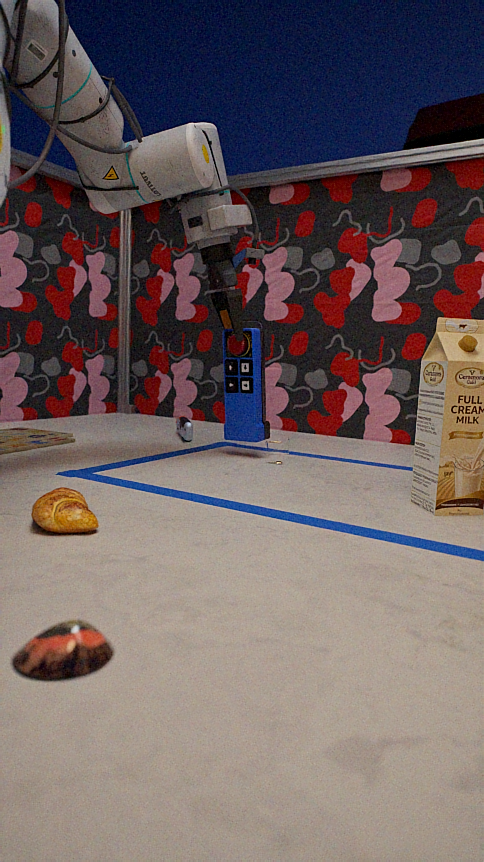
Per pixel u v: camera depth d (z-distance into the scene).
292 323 1.561
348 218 1.455
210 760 0.291
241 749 0.300
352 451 1.289
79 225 1.676
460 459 0.769
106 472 0.961
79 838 0.241
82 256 1.698
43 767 0.281
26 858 0.231
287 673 0.373
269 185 1.560
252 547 0.616
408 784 0.280
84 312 1.726
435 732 0.320
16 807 0.256
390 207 1.398
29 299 1.556
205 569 0.547
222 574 0.537
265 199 1.570
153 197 0.975
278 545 0.626
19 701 0.332
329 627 0.440
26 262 1.537
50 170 1.537
